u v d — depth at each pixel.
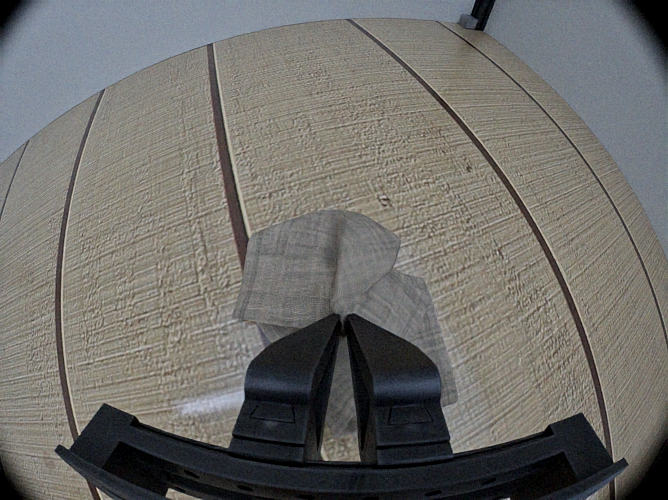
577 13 0.189
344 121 0.240
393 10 0.359
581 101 0.277
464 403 0.146
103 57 0.248
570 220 0.205
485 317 0.169
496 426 0.137
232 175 0.213
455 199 0.208
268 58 0.293
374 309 0.144
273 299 0.158
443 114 0.252
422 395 0.061
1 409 0.106
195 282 0.176
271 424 0.057
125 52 0.264
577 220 0.206
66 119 0.271
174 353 0.156
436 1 0.346
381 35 0.332
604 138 0.263
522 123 0.261
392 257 0.151
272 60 0.291
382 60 0.295
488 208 0.205
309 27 0.340
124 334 0.158
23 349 0.139
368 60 0.293
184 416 0.139
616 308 0.167
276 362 0.071
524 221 0.202
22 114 0.220
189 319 0.166
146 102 0.264
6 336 0.140
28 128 0.248
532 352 0.157
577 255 0.190
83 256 0.181
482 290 0.177
